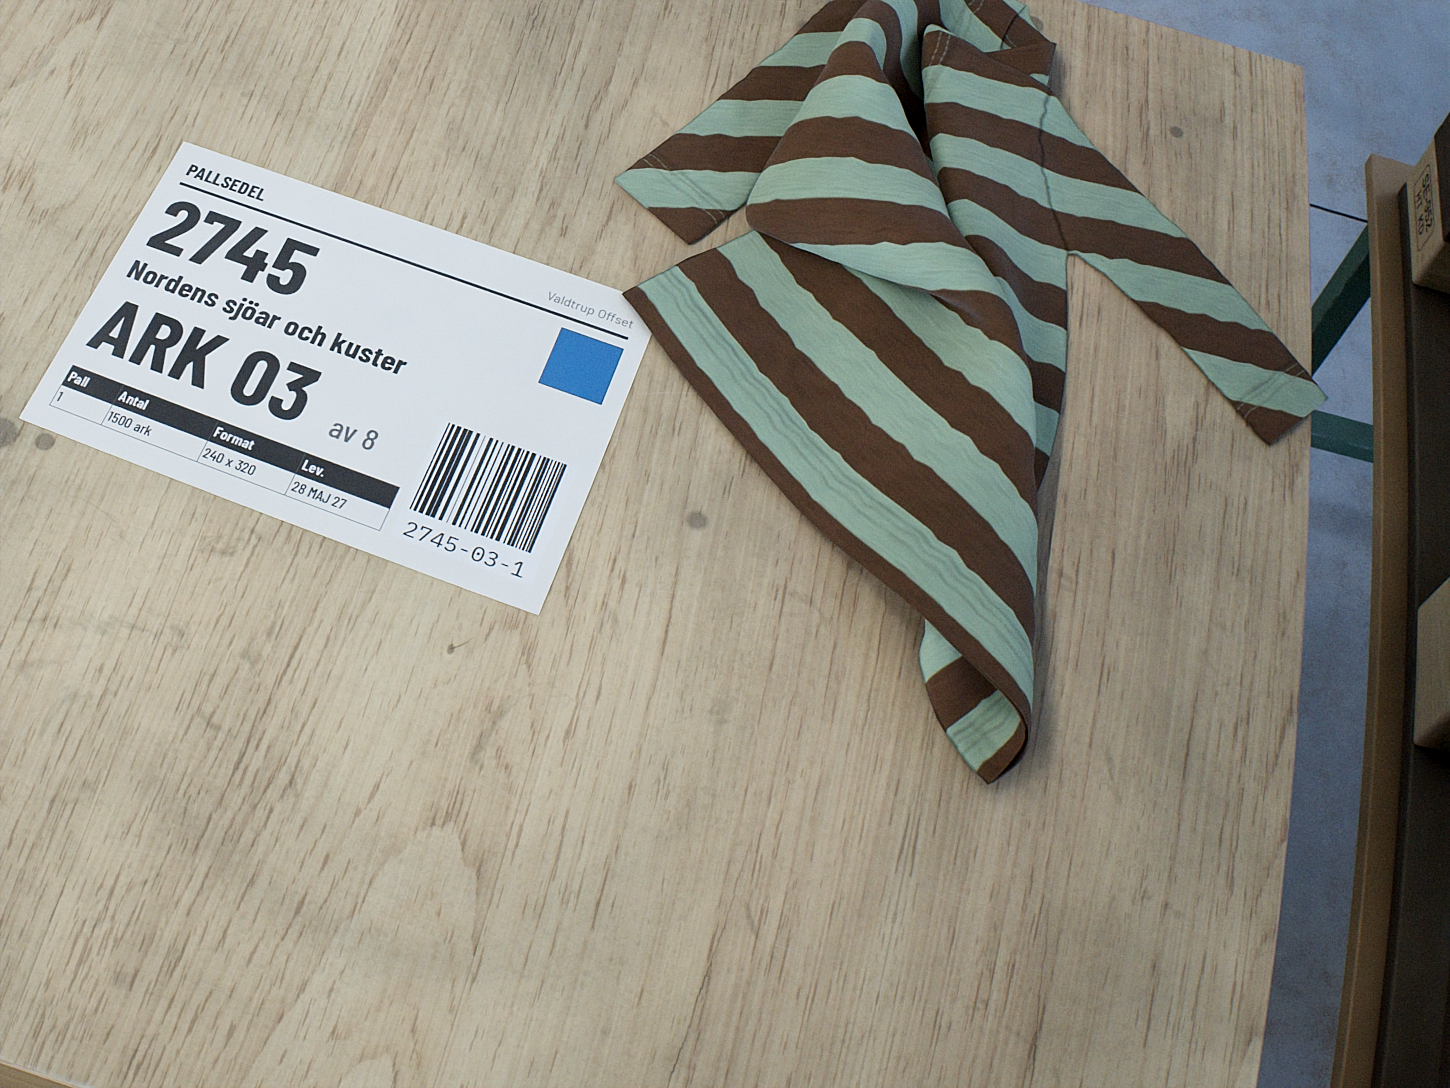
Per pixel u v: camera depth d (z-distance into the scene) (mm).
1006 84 843
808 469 740
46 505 733
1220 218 816
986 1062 604
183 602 710
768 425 752
